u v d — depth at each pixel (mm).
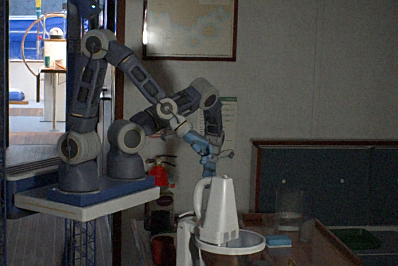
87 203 2903
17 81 13263
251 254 2803
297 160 4669
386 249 4381
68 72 3097
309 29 4638
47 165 3241
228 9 4544
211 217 2817
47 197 2957
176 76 4570
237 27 4577
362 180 4731
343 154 4708
